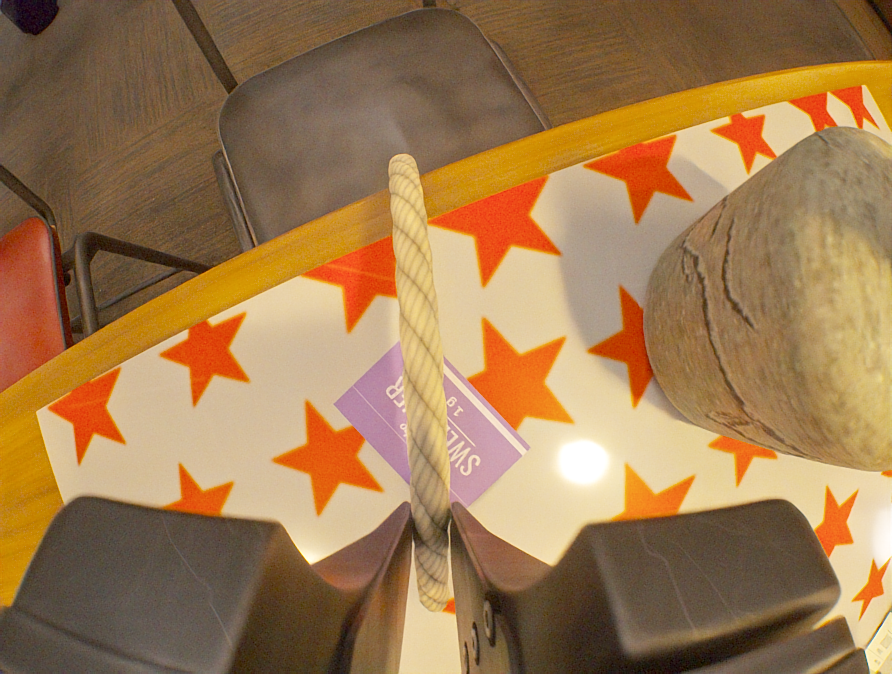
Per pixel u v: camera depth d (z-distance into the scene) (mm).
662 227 172
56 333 462
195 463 164
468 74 473
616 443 163
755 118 177
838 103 180
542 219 172
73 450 164
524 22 1189
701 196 173
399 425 163
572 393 165
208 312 173
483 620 63
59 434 165
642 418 164
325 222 176
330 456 164
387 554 81
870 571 153
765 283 87
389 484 163
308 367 167
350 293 170
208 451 164
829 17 1229
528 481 162
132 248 652
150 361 168
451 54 476
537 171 178
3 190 1164
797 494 159
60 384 171
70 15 1248
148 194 1144
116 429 165
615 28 1188
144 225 1135
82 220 1141
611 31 1186
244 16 1205
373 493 162
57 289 473
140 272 1121
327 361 167
